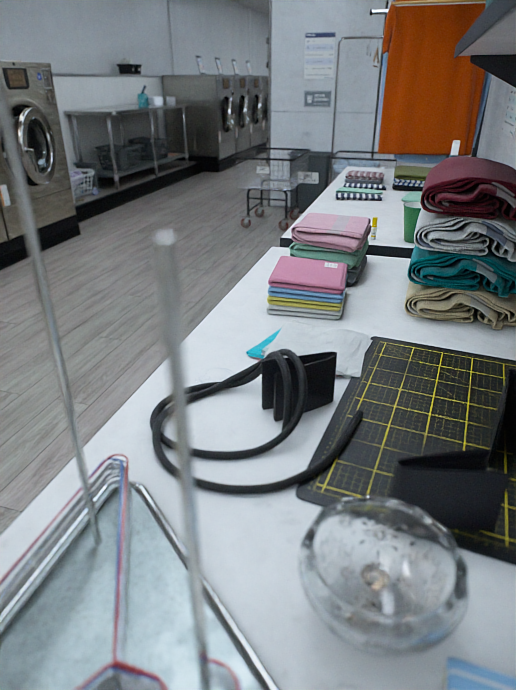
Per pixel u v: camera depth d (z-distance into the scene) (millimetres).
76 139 5729
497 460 638
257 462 640
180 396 225
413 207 1510
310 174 5222
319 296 1004
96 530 504
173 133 7828
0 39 5026
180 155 7302
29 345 2752
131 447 666
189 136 7774
